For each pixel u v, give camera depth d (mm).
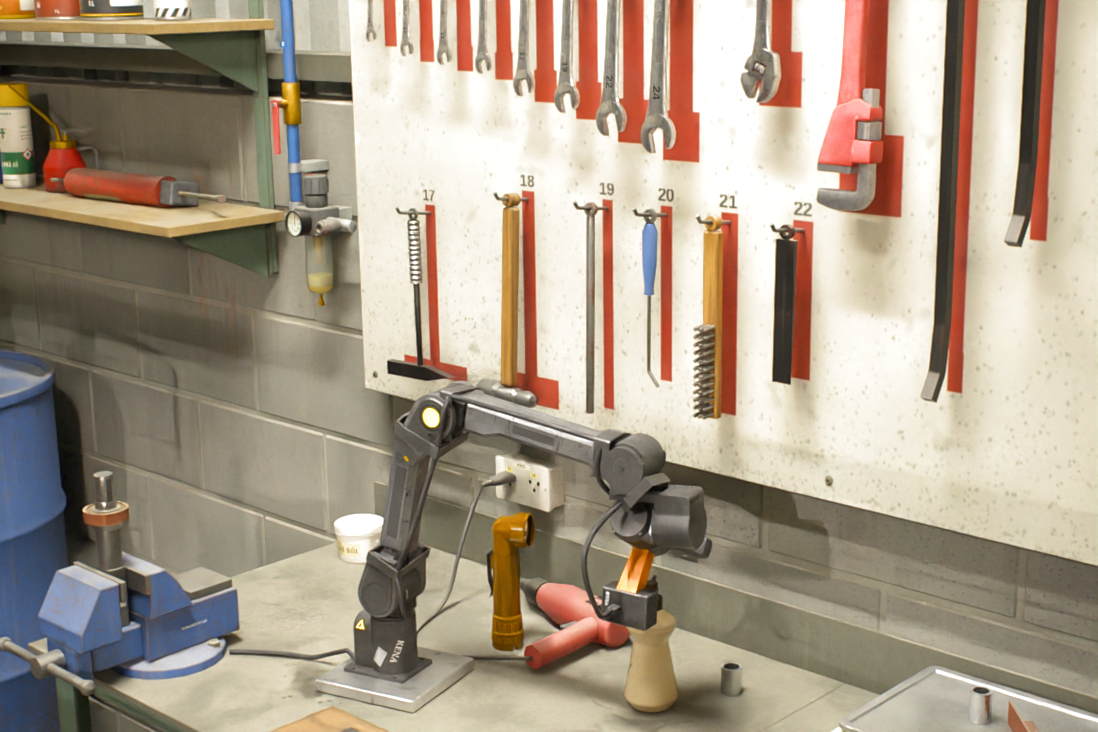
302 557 2820
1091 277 1875
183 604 2355
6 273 3746
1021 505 1990
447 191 2591
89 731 2547
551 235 2452
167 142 3208
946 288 1958
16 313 3747
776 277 2130
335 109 2839
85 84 3423
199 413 3310
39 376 3441
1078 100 1848
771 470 2245
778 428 2224
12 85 3297
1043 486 1965
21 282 3706
